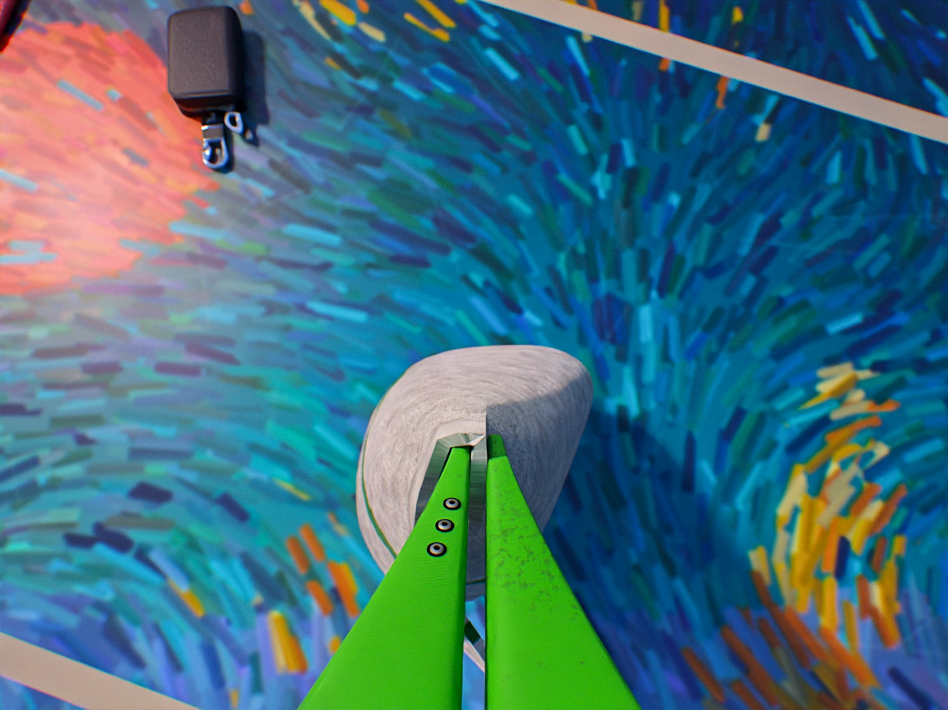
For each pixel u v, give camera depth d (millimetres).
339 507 433
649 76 513
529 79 510
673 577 428
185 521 428
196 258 470
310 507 432
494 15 523
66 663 407
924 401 459
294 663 410
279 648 412
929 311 474
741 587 427
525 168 492
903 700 414
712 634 420
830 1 534
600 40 520
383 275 470
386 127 497
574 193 489
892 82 517
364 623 109
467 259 475
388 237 477
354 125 497
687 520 436
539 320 465
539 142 498
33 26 510
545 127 501
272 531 428
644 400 454
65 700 402
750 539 434
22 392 445
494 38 518
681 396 455
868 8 533
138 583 419
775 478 444
